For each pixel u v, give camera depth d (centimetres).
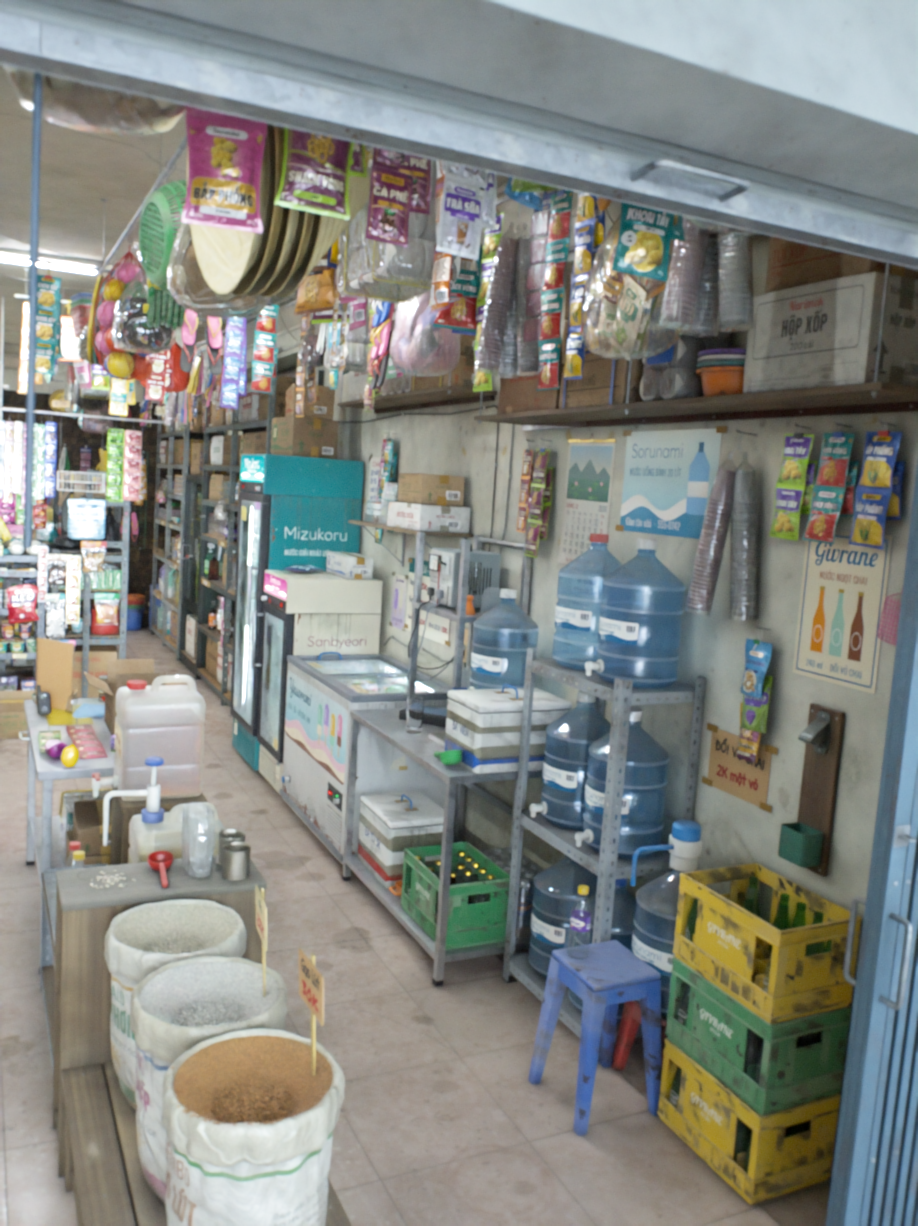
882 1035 183.7
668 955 300.1
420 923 388.9
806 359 256.4
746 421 309.6
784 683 293.9
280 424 621.6
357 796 462.9
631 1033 318.2
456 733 377.6
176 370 620.1
